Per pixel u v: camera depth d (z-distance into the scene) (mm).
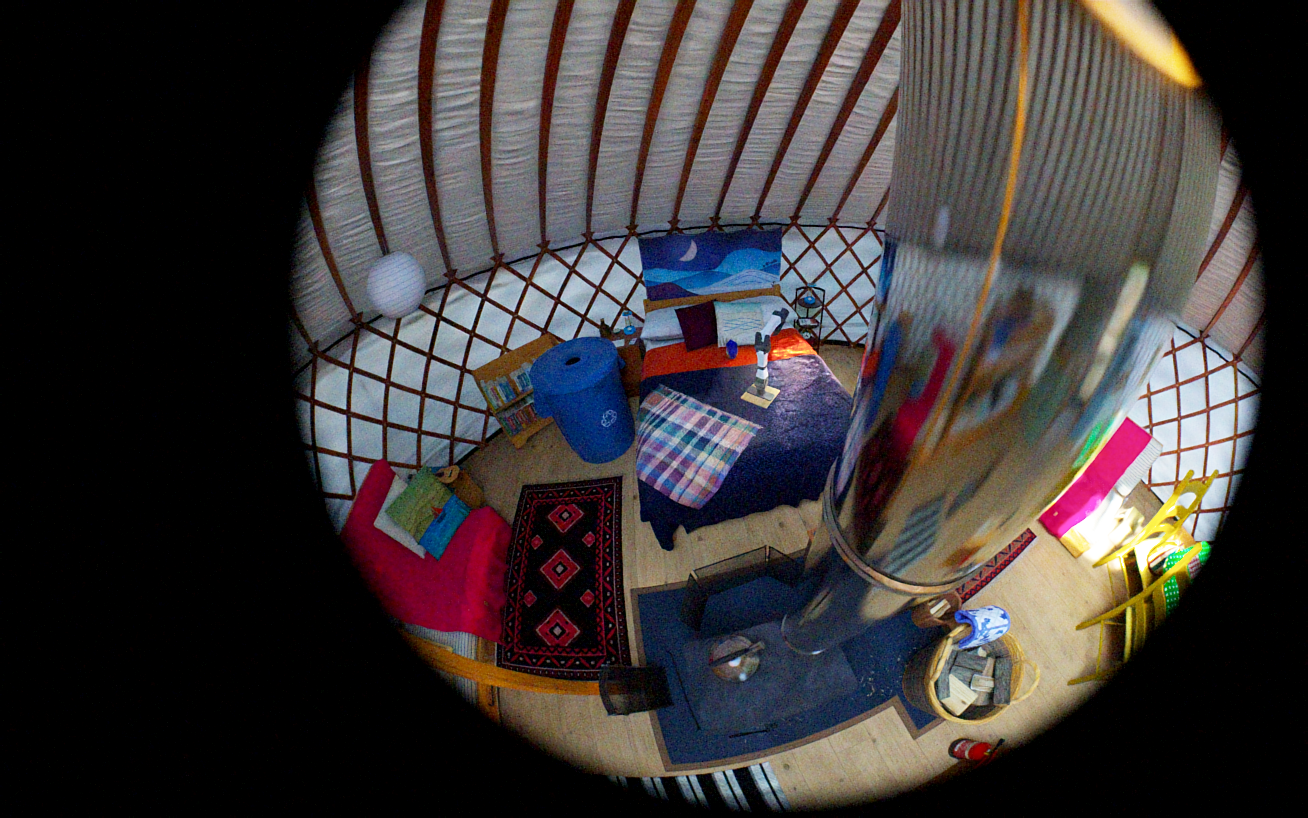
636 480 1970
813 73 939
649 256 2697
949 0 70
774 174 1908
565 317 2483
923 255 124
